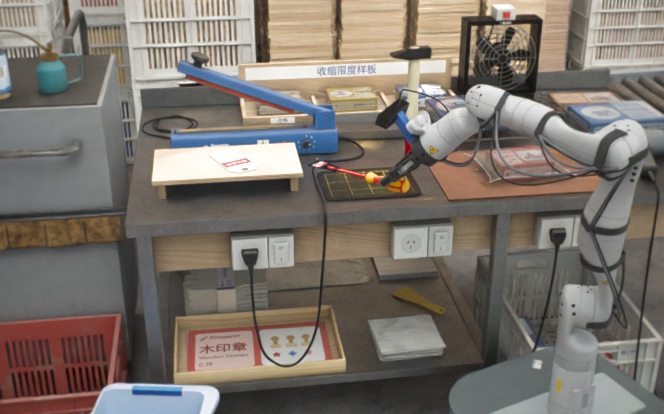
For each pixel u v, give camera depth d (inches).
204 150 90.89
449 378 106.73
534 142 98.83
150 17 117.58
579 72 114.69
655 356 95.19
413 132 77.67
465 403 83.69
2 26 139.04
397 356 94.26
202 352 94.98
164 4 116.38
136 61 119.01
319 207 83.85
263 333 98.25
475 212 85.26
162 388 83.20
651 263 131.98
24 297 95.93
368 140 99.09
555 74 114.30
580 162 67.10
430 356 94.92
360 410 101.31
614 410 82.28
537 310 120.30
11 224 90.96
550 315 115.53
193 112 106.85
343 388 104.89
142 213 82.51
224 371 90.13
